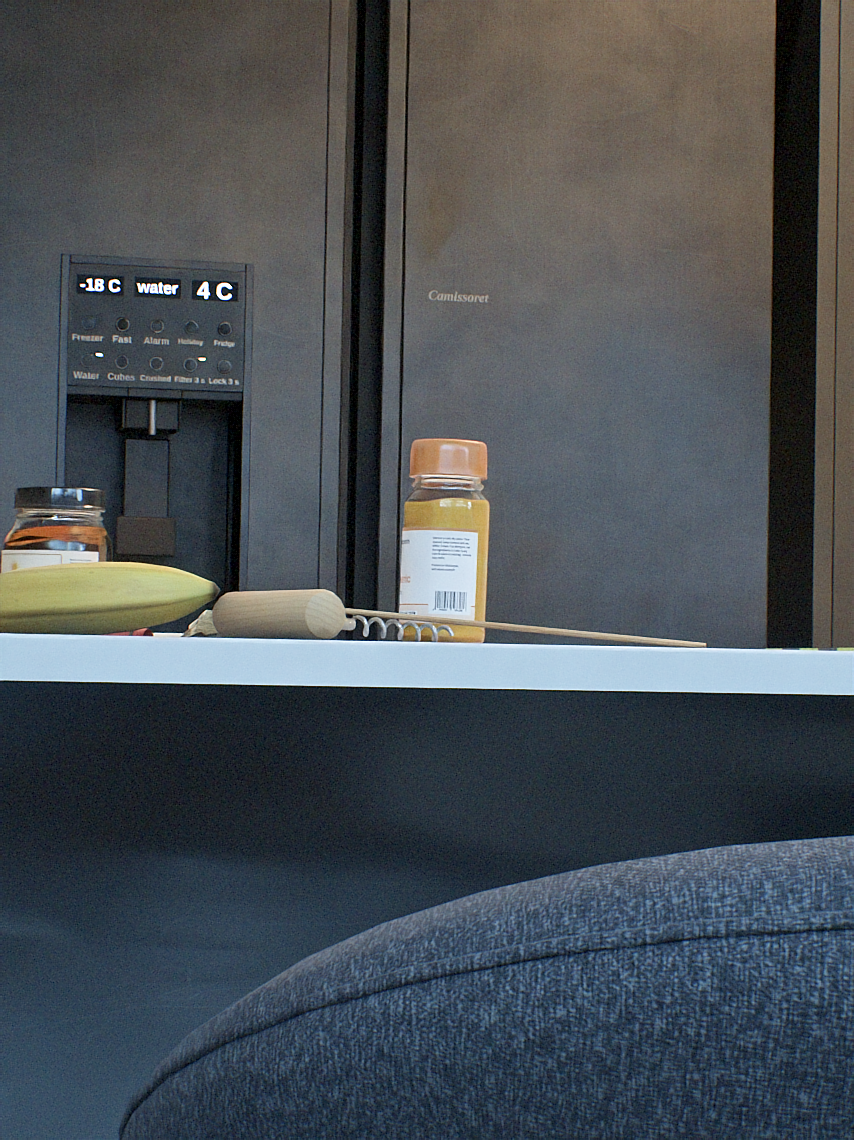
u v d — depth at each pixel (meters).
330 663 1.152
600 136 3.048
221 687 1.500
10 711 1.473
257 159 2.957
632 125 3.057
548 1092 0.695
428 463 1.305
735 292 3.078
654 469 3.049
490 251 3.014
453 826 1.528
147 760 1.490
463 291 3.005
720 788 1.565
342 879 1.512
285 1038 0.737
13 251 2.894
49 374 2.898
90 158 2.916
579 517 3.027
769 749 1.572
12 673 1.121
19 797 1.473
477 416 3.004
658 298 3.057
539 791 1.540
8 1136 1.466
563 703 1.545
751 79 3.091
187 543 3.039
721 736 1.566
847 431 3.253
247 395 2.943
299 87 2.971
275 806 1.505
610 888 0.688
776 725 1.574
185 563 3.037
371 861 1.516
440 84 3.007
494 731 1.535
